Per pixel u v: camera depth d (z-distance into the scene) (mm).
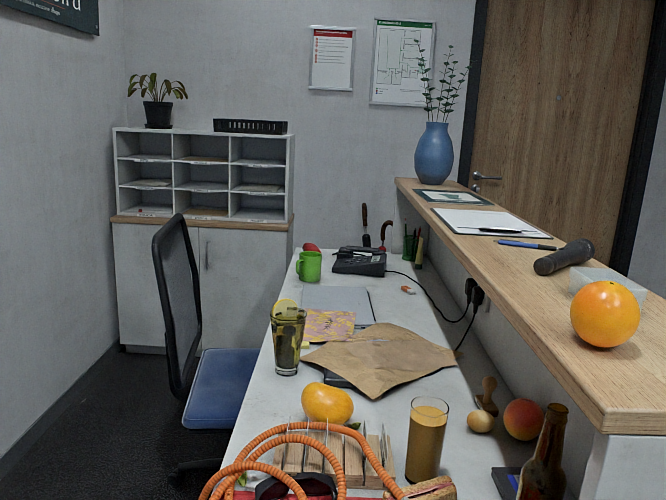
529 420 901
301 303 1534
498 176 2781
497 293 742
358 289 1686
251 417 970
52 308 2059
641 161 2718
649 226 2825
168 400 2312
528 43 2654
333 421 916
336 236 2859
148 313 2614
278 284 2565
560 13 2612
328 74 2629
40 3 1789
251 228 2482
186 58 2617
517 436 917
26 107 1803
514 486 791
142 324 2630
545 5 2603
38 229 1930
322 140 2721
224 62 2621
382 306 1593
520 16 2619
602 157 2806
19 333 1836
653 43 2613
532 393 997
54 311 2076
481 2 2520
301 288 1719
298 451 835
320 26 2560
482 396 1057
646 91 2671
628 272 2897
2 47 1642
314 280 1786
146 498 1708
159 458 1916
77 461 1863
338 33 2575
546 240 1089
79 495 1696
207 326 2629
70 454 1899
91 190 2348
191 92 2661
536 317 638
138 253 2530
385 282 1831
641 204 2780
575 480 799
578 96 2722
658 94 2624
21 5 1679
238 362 1751
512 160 2817
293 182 2767
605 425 436
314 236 2860
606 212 2887
